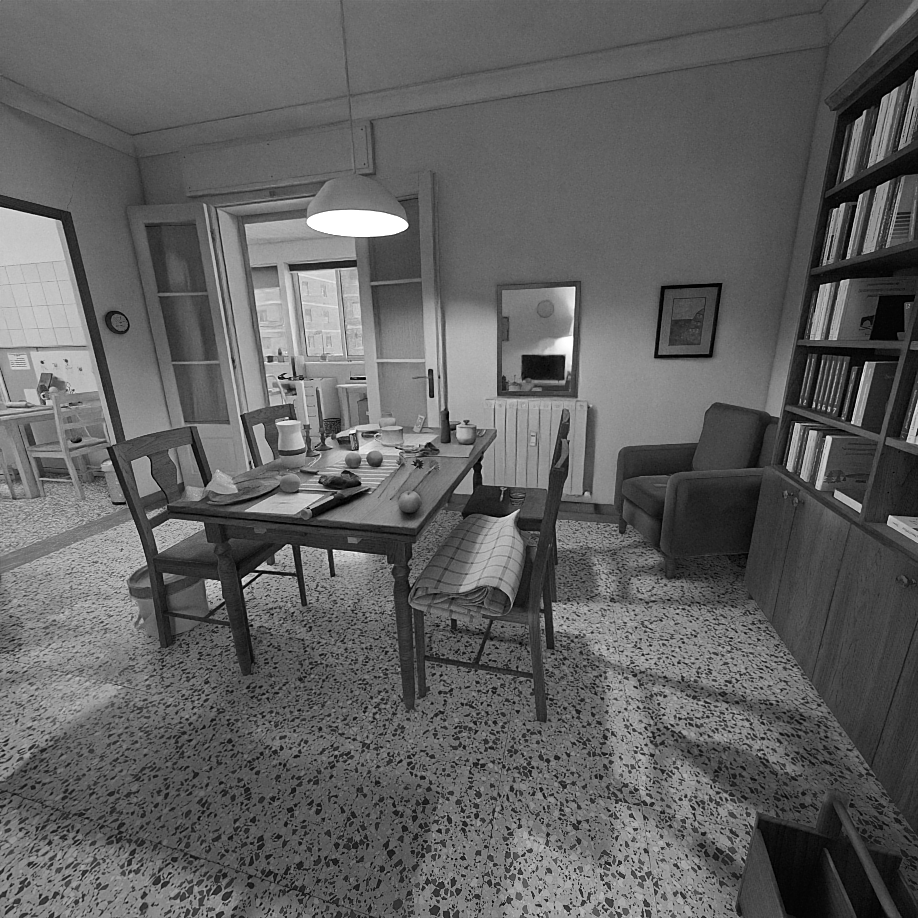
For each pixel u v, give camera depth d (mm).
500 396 3114
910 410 1192
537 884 1031
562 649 1803
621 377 2874
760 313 2581
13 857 1110
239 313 3592
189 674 1713
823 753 1334
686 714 1482
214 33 2159
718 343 2679
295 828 1161
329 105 2808
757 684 1601
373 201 1543
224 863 1087
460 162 2767
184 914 991
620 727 1439
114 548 2798
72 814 1211
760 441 2234
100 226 3092
